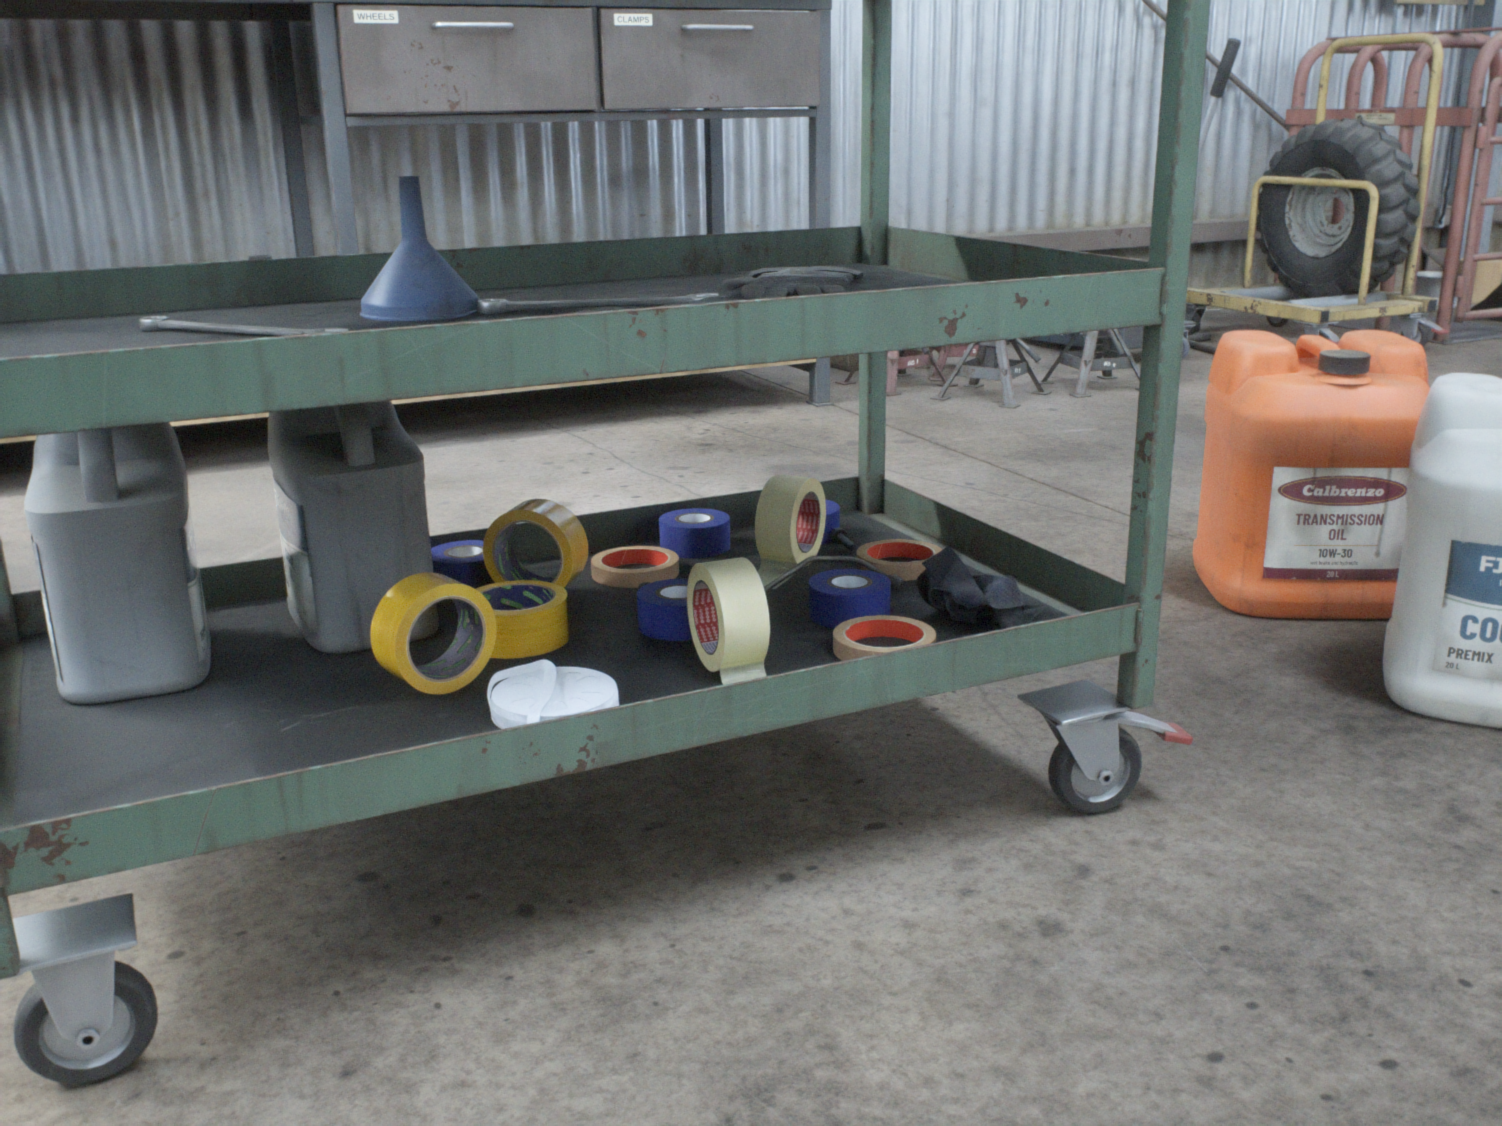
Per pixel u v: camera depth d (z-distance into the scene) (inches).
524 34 113.31
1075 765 56.63
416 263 52.56
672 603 54.94
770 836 56.17
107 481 48.32
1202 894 51.62
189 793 39.65
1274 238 168.55
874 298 44.70
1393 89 189.51
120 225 132.38
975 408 133.76
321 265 57.91
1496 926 49.36
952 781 60.49
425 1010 45.66
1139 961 47.67
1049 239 173.53
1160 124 48.63
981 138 170.41
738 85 122.29
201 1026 45.03
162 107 131.38
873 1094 41.48
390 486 53.18
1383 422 74.33
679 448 119.94
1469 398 64.27
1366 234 154.94
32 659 54.31
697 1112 40.85
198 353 36.49
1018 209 175.57
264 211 138.07
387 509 53.45
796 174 160.82
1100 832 56.09
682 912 50.98
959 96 167.62
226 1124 40.65
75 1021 41.20
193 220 135.25
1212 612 79.86
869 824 56.99
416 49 110.10
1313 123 176.23
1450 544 63.13
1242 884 52.24
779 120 158.69
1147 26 175.95
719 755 63.24
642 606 55.46
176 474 50.98
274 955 48.76
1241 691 69.19
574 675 50.11
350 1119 40.78
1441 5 195.51
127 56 128.73
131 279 55.00
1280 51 186.53
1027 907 50.96
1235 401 77.51
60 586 48.54
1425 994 45.69
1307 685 69.78
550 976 47.34
